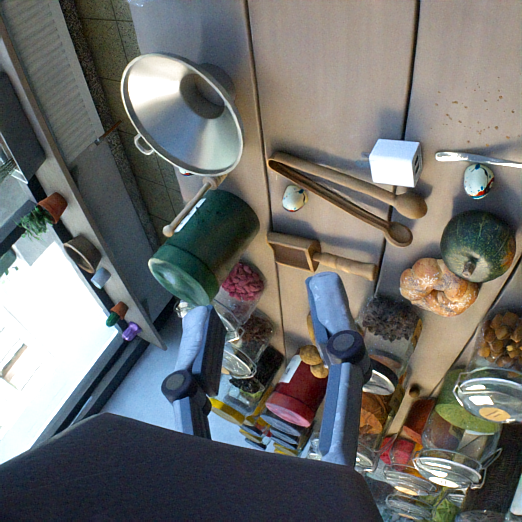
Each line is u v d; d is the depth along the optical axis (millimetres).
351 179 424
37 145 1530
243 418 787
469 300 437
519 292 419
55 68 1524
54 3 1402
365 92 361
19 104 1398
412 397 676
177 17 402
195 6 383
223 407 776
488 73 289
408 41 307
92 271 2011
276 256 575
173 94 443
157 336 2612
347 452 101
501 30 261
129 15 1491
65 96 1619
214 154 448
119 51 1658
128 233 2406
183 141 463
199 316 167
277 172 467
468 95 311
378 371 471
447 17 277
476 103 311
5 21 1253
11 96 1355
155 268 529
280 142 455
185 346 156
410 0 283
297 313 704
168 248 509
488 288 441
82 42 1695
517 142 313
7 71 1298
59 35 1481
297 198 483
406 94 342
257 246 620
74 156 1767
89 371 2621
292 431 812
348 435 105
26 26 1340
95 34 1654
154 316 2902
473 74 296
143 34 441
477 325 495
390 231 447
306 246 521
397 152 362
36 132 1489
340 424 106
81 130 1750
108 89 1873
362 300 583
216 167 447
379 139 383
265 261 638
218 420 2527
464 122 329
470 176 345
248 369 721
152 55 365
